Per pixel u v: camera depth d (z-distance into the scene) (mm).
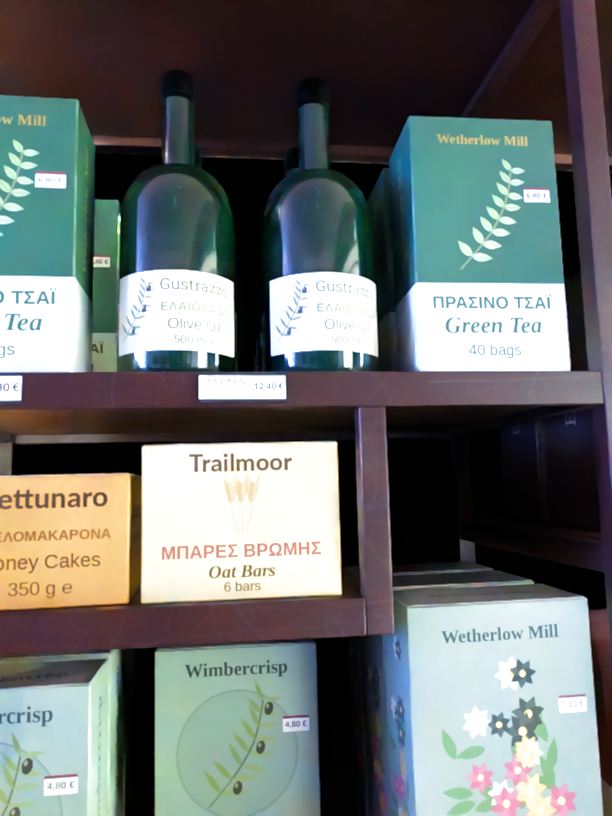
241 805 505
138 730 738
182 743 507
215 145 816
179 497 452
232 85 705
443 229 502
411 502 810
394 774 496
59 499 443
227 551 451
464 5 595
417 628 460
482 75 698
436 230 501
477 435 831
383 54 660
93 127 780
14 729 422
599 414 492
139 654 748
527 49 658
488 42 646
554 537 566
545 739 462
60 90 706
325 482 464
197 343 469
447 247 500
